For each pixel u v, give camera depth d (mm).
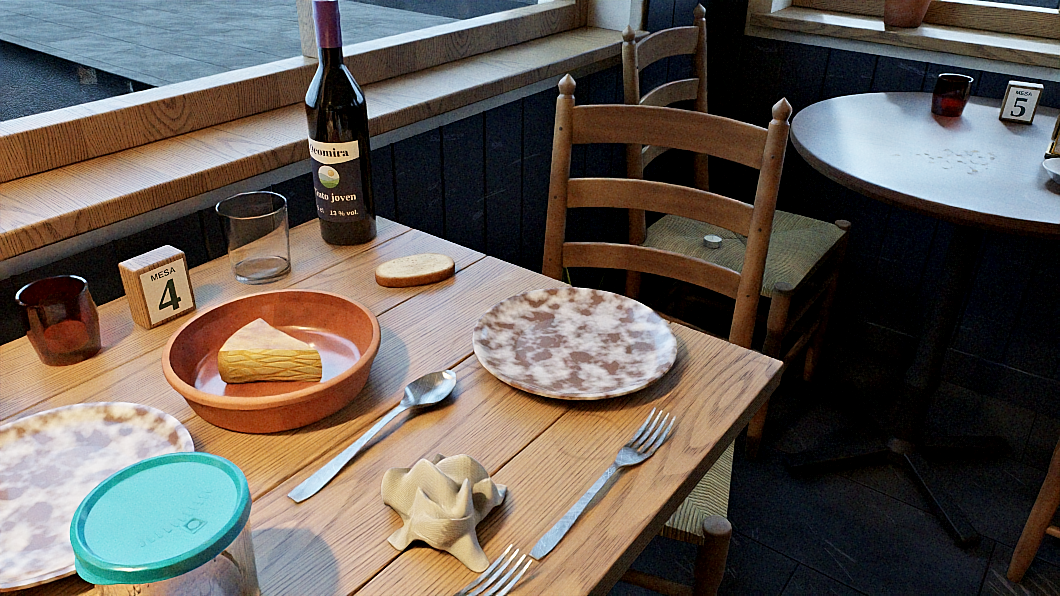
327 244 1050
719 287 1297
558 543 608
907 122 1564
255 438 708
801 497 1721
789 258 1711
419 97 1299
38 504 619
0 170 942
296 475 668
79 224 894
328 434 714
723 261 1694
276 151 1079
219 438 707
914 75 1869
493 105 1479
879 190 1270
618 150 1890
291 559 590
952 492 1742
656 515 639
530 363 799
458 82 1384
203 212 1044
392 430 721
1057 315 1884
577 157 1751
